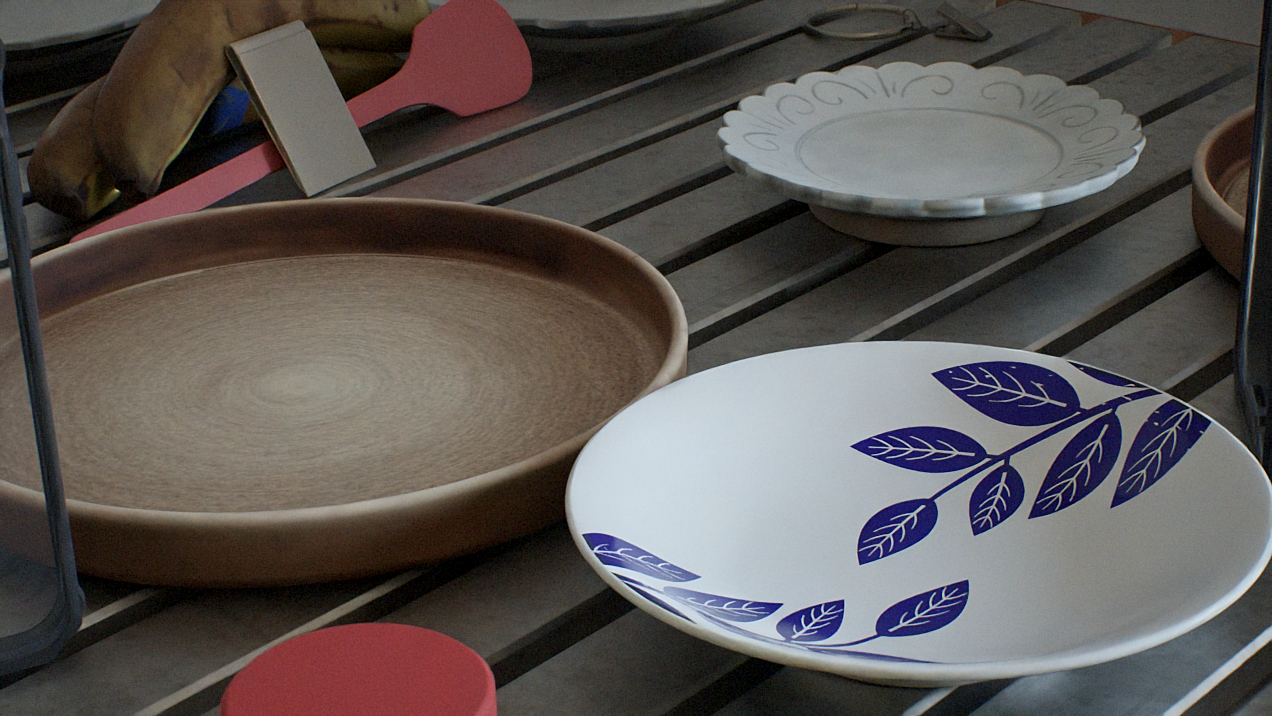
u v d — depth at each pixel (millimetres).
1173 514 505
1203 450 515
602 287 654
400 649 350
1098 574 498
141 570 519
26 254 464
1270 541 472
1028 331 641
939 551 515
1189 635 496
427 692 339
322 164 759
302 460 567
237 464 566
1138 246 695
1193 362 620
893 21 913
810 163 719
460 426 582
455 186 758
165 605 531
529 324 638
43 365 474
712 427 542
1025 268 697
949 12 888
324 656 348
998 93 761
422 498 517
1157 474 518
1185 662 486
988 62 875
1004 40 886
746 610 486
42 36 842
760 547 515
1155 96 820
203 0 752
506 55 835
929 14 920
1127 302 665
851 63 879
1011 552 512
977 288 680
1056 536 515
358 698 338
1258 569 462
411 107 833
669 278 683
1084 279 673
